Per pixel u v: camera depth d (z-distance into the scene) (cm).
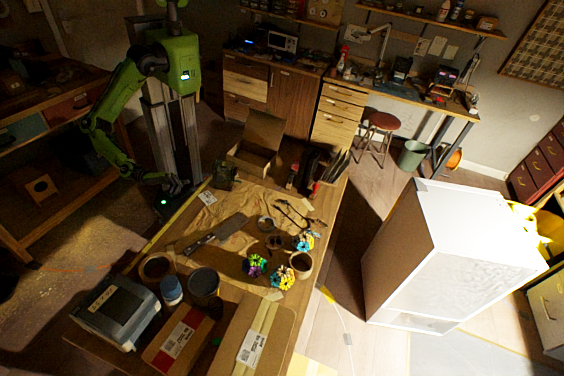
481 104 264.9
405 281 132.1
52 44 196.4
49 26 190.5
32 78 153.3
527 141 270.8
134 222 202.1
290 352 77.4
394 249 148.9
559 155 235.9
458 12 221.7
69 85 160.4
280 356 67.1
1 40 169.6
